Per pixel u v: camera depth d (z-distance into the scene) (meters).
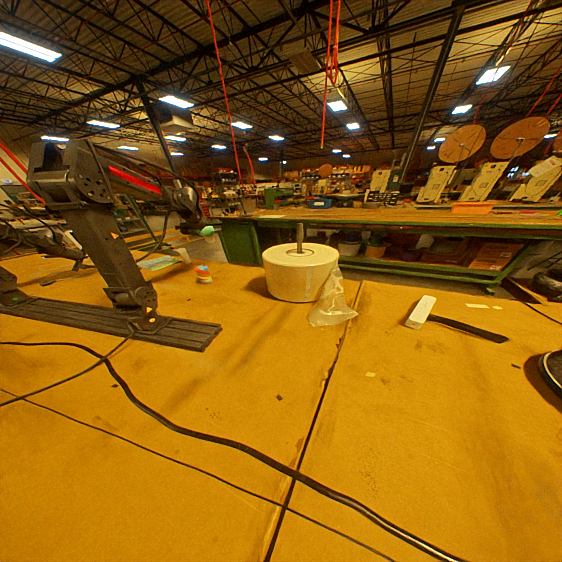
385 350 0.391
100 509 0.216
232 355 0.408
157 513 0.212
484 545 0.179
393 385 0.323
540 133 2.810
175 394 0.335
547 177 3.020
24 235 0.611
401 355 0.378
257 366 0.381
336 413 0.287
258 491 0.224
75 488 0.233
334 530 0.189
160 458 0.255
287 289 0.539
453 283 2.107
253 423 0.289
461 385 0.318
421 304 0.487
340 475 0.226
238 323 0.505
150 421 0.297
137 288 0.399
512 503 0.201
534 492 0.208
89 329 0.493
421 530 0.188
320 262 0.480
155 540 0.195
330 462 0.237
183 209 0.551
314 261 0.487
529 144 2.915
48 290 0.730
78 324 0.486
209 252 3.530
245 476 0.236
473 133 3.052
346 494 0.212
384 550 0.179
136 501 0.221
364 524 0.193
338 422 0.276
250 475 0.237
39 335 0.494
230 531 0.199
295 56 4.963
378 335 0.430
